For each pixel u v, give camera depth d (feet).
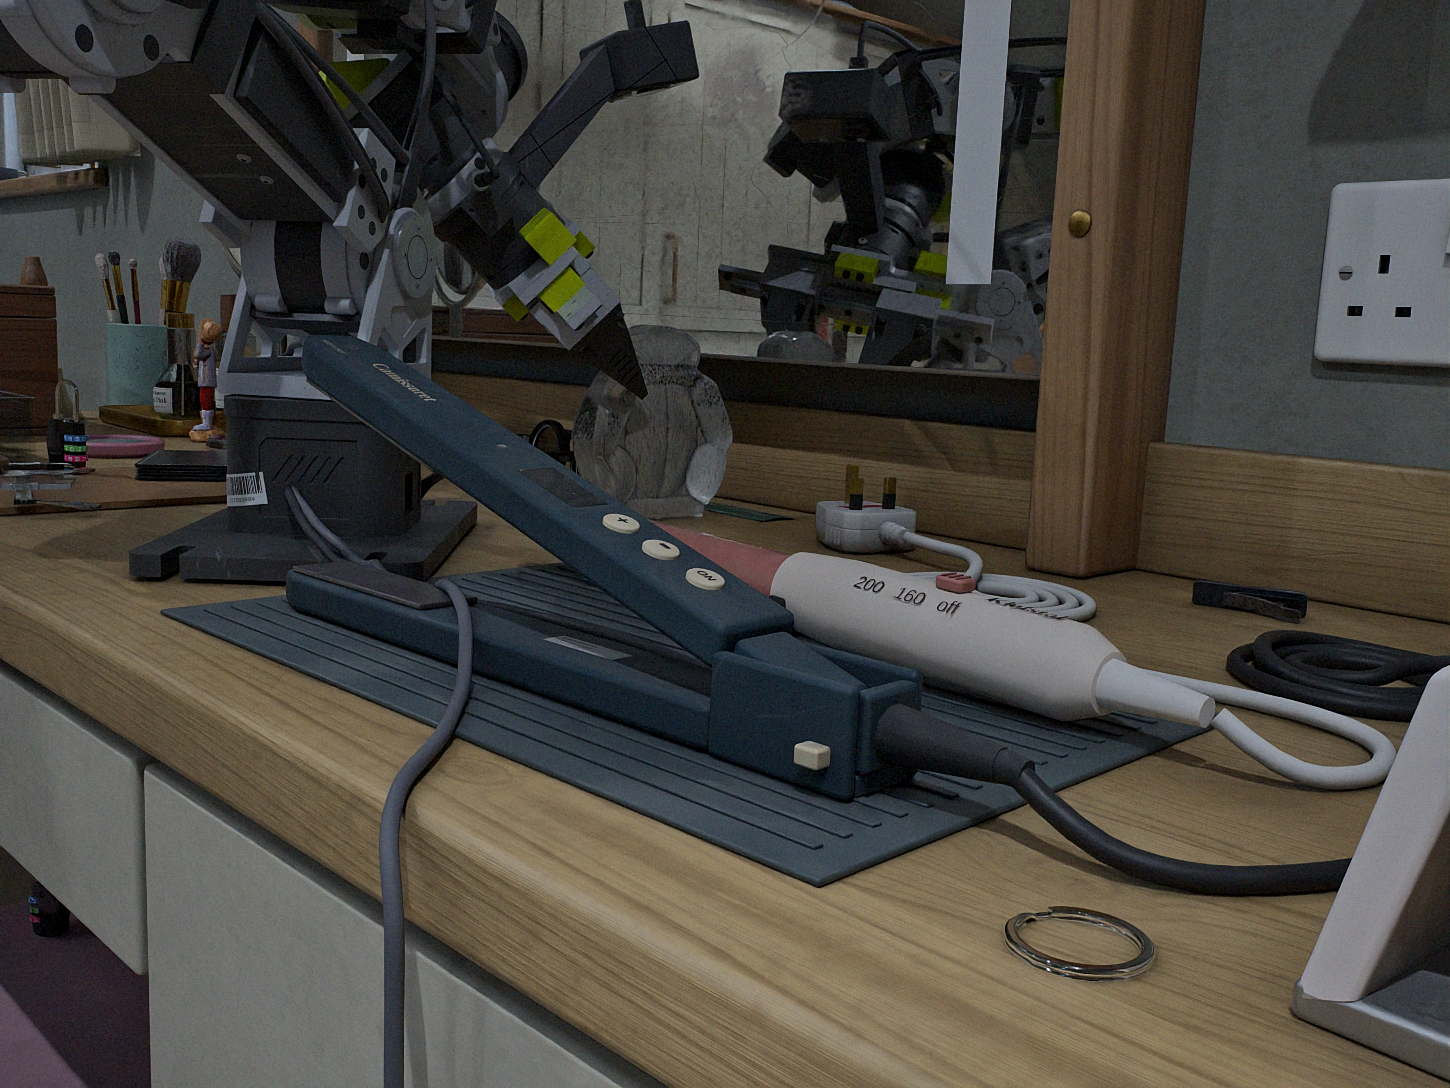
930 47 2.466
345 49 3.941
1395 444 2.151
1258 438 2.310
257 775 1.304
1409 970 0.834
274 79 1.829
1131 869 1.004
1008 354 2.397
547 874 0.989
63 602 1.792
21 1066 2.465
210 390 3.938
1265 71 2.253
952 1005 0.819
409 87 2.346
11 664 1.837
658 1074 0.898
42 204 6.483
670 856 1.029
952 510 2.697
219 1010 1.446
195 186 2.021
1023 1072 0.748
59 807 1.773
